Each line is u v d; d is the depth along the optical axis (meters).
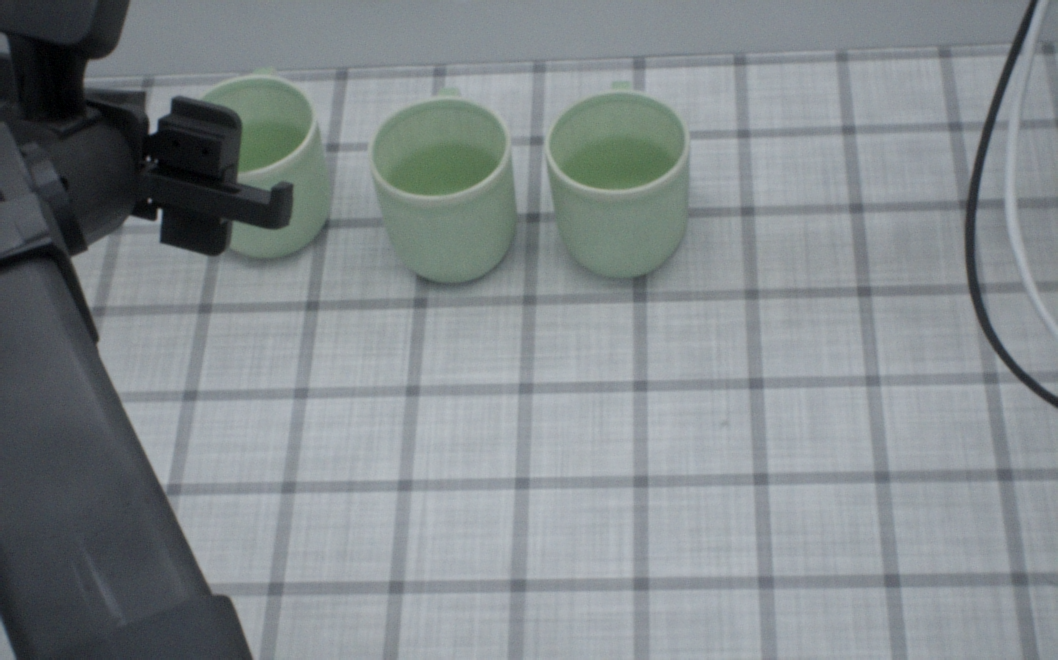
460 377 1.162
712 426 1.125
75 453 0.531
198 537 1.108
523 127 1.286
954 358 1.140
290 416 1.155
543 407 1.143
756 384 1.140
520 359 1.167
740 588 1.057
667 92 1.294
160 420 1.162
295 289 1.216
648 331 1.172
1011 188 0.836
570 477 1.111
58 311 0.564
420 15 1.294
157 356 1.192
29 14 0.702
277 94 1.206
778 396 1.134
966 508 1.076
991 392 1.123
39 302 0.566
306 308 1.206
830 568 1.060
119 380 1.183
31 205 0.582
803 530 1.076
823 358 1.148
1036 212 1.203
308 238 1.217
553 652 1.043
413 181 1.213
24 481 0.527
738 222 1.219
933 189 1.222
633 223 1.136
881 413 1.120
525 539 1.088
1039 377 1.126
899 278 1.180
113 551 0.511
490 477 1.116
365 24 1.302
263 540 1.103
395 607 1.068
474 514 1.101
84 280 1.236
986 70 1.282
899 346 1.149
